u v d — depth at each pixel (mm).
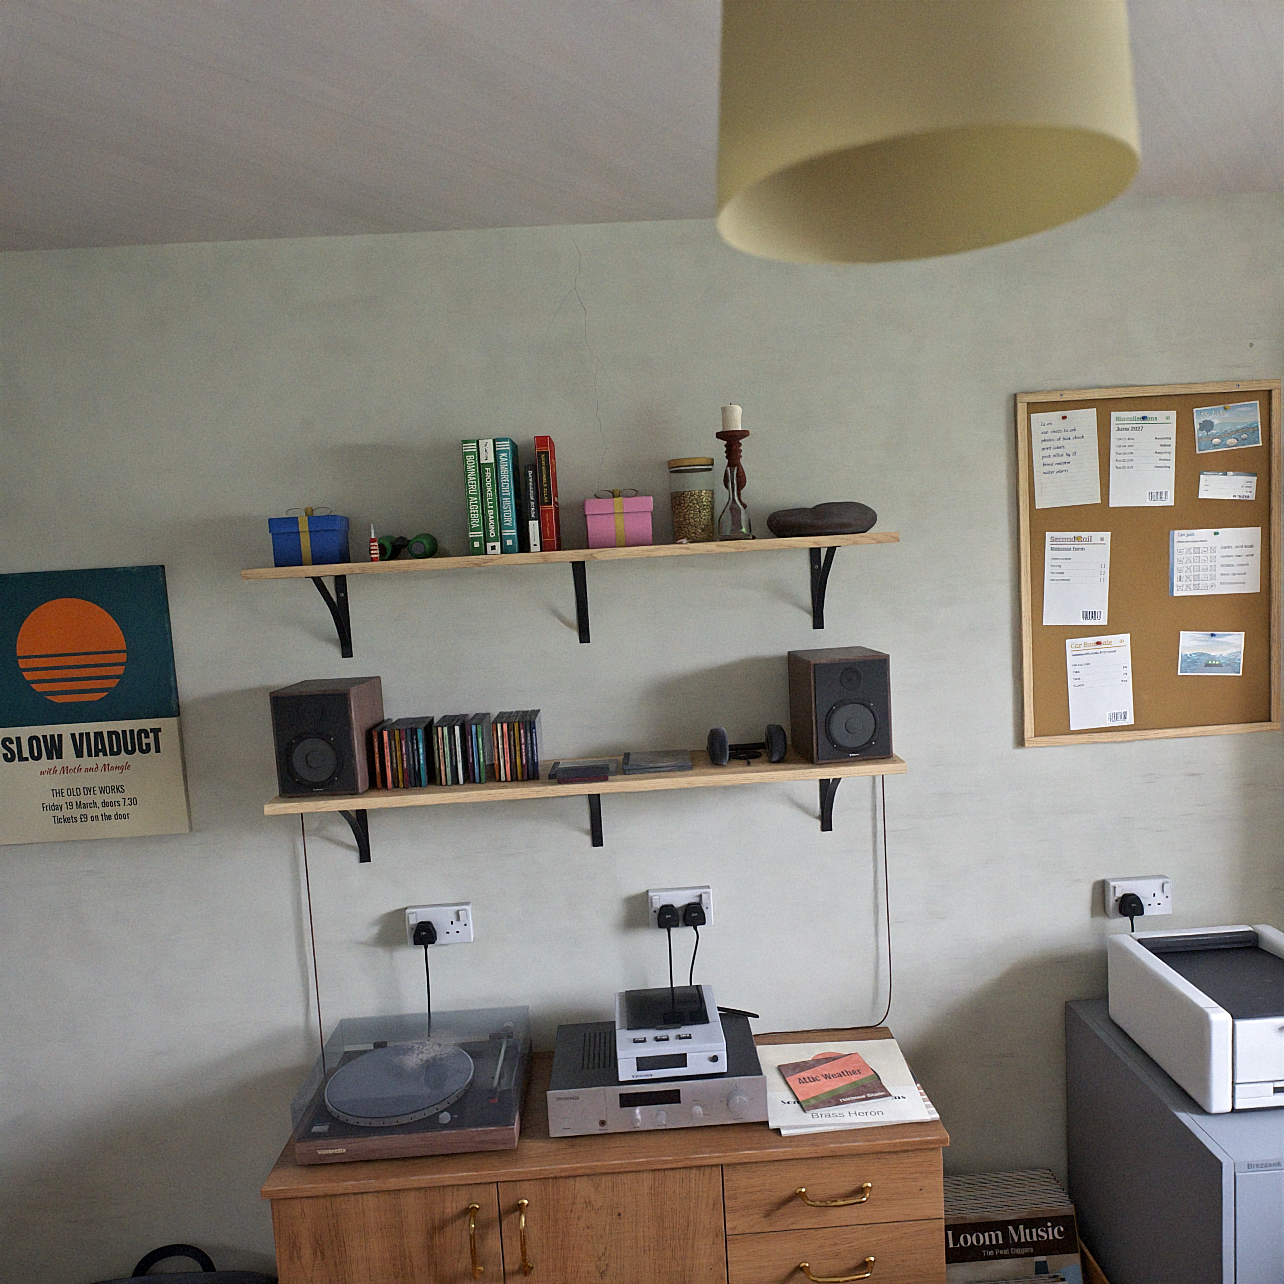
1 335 2141
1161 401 2235
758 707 2278
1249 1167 1737
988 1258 2200
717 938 2326
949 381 2225
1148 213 2206
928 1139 1902
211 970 2289
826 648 2219
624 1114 1954
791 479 2232
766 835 2307
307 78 1444
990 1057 2379
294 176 1805
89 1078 2302
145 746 2215
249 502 2193
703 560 2242
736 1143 1919
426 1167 1900
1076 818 2331
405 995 2311
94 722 2205
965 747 2305
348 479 2196
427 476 2202
